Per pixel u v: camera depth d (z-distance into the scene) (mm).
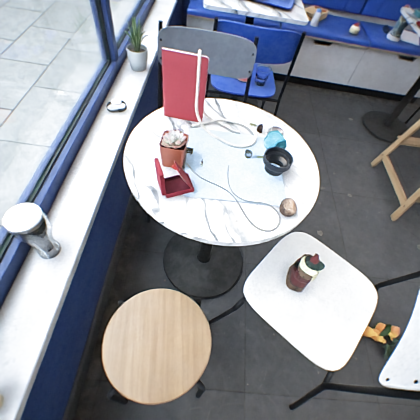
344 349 842
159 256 1427
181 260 1400
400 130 2307
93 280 1079
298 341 835
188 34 1146
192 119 901
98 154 1027
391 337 1324
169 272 1363
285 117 2243
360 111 2442
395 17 2392
